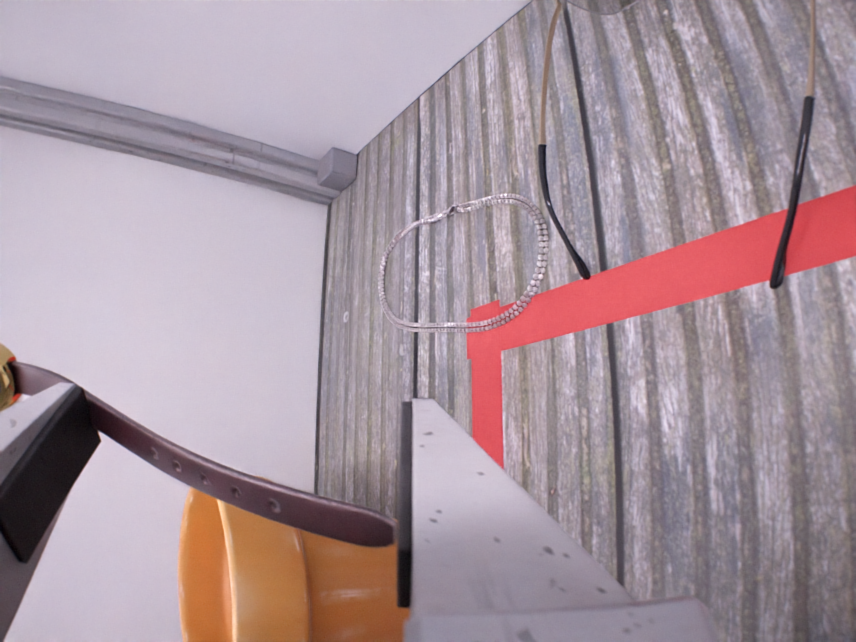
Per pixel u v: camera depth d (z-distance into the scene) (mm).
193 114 423
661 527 200
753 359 181
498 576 56
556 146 282
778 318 175
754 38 190
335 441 442
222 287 453
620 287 236
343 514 66
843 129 158
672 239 217
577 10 280
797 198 154
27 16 288
